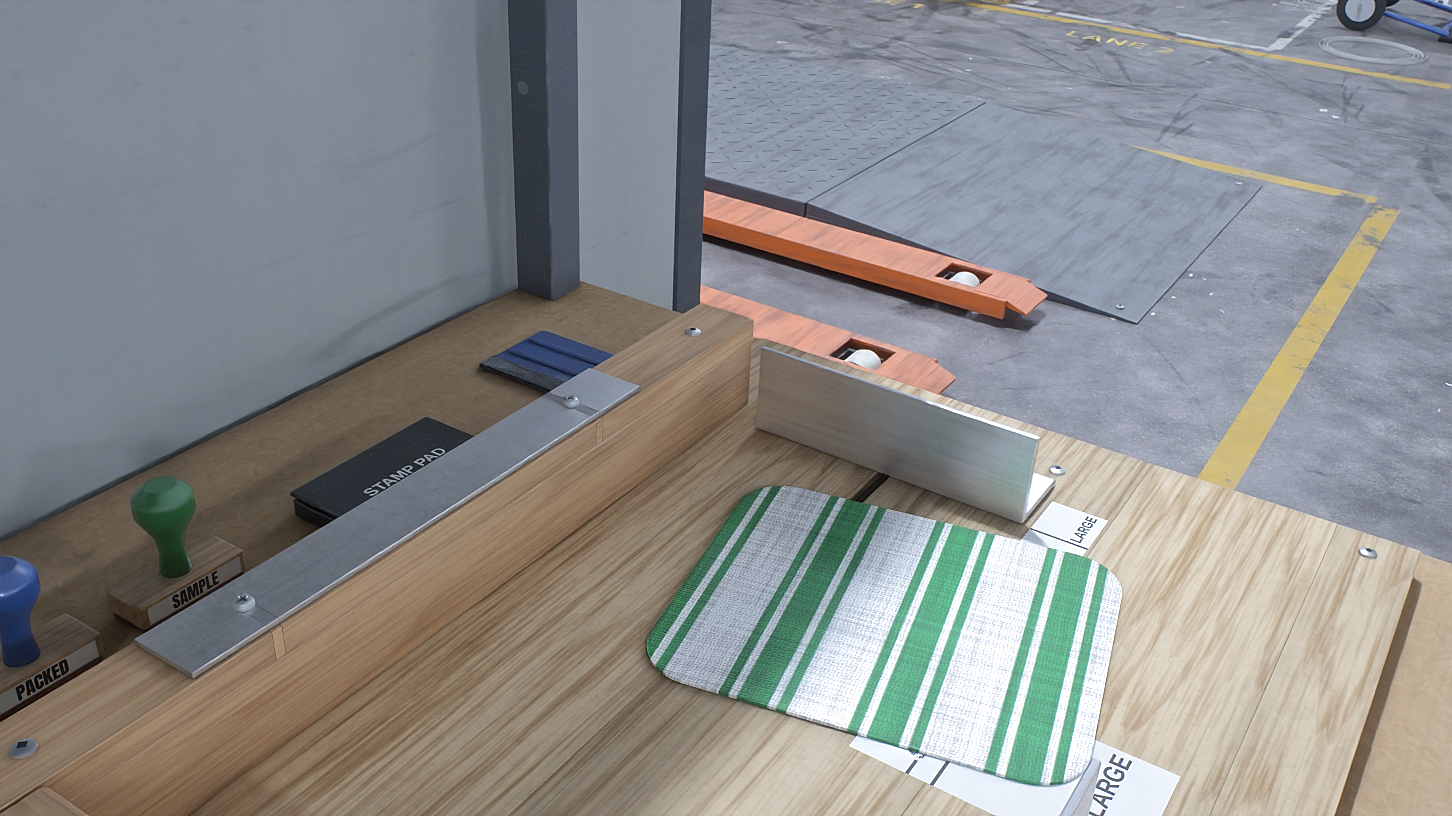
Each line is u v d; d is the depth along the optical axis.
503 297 1.038
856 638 0.663
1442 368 3.040
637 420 0.755
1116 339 3.097
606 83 1.109
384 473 0.781
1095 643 0.668
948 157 3.959
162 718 0.518
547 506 0.703
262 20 0.802
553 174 0.987
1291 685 0.651
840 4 5.991
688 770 0.582
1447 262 3.606
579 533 0.735
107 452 0.802
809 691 0.627
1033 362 2.974
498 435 0.696
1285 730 0.622
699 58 1.215
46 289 0.736
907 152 3.954
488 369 0.929
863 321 3.120
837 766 0.589
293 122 0.845
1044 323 3.155
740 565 0.712
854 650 0.655
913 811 0.568
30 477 0.763
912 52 5.307
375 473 0.781
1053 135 4.239
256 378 0.884
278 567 0.589
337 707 0.607
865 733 0.604
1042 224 3.611
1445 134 4.643
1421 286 3.453
